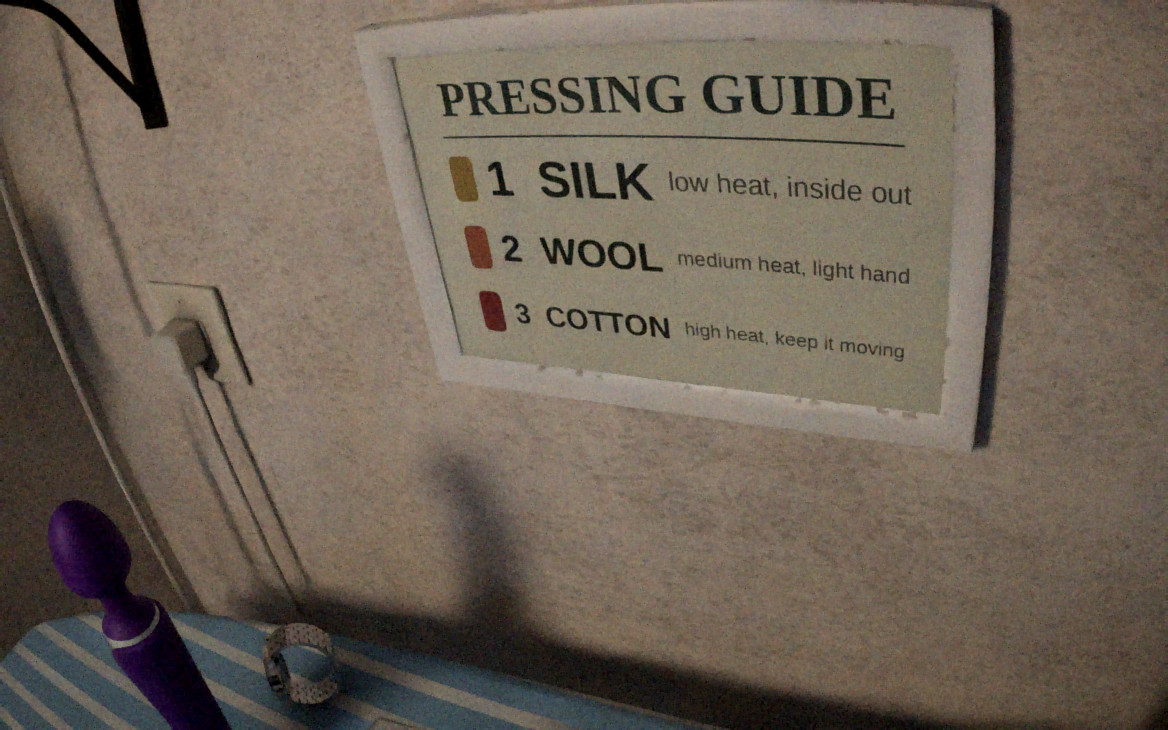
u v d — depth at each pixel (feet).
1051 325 1.202
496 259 1.562
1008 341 1.250
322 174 1.682
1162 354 1.126
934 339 1.272
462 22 1.314
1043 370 1.244
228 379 2.163
